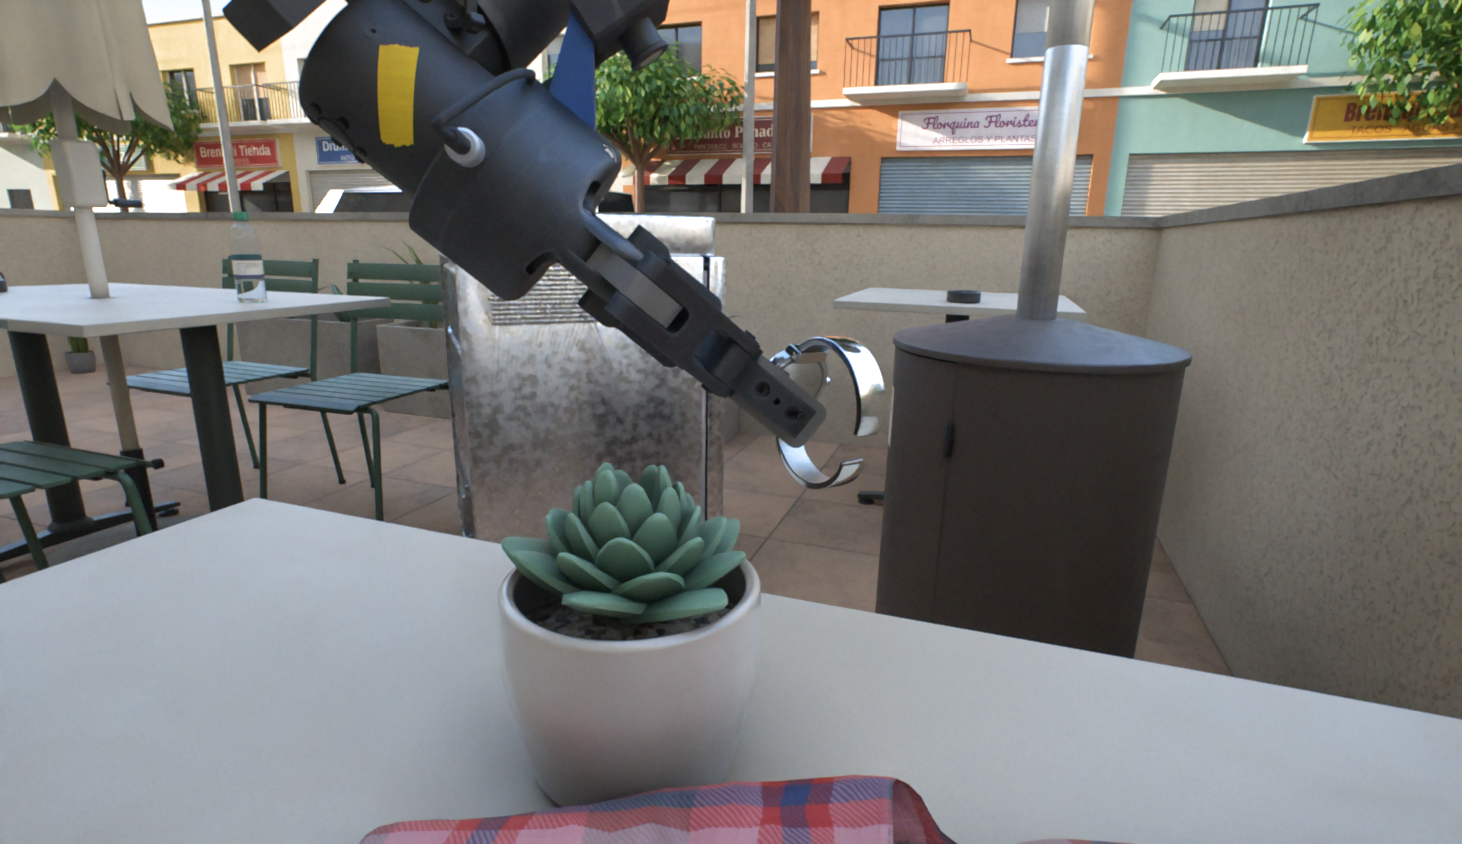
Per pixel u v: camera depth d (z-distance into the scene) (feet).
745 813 0.609
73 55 5.362
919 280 10.232
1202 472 6.458
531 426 5.423
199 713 0.860
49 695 0.889
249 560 1.266
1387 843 0.701
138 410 12.432
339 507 8.194
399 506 8.263
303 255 14.048
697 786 0.650
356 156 0.875
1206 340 6.749
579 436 5.592
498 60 0.902
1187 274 7.649
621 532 0.686
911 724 0.866
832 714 0.883
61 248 15.741
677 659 0.645
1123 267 9.321
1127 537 3.366
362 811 0.718
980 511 3.401
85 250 5.967
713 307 0.819
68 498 6.917
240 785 0.749
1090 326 3.608
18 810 0.713
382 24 0.798
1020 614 3.425
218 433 5.926
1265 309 5.380
